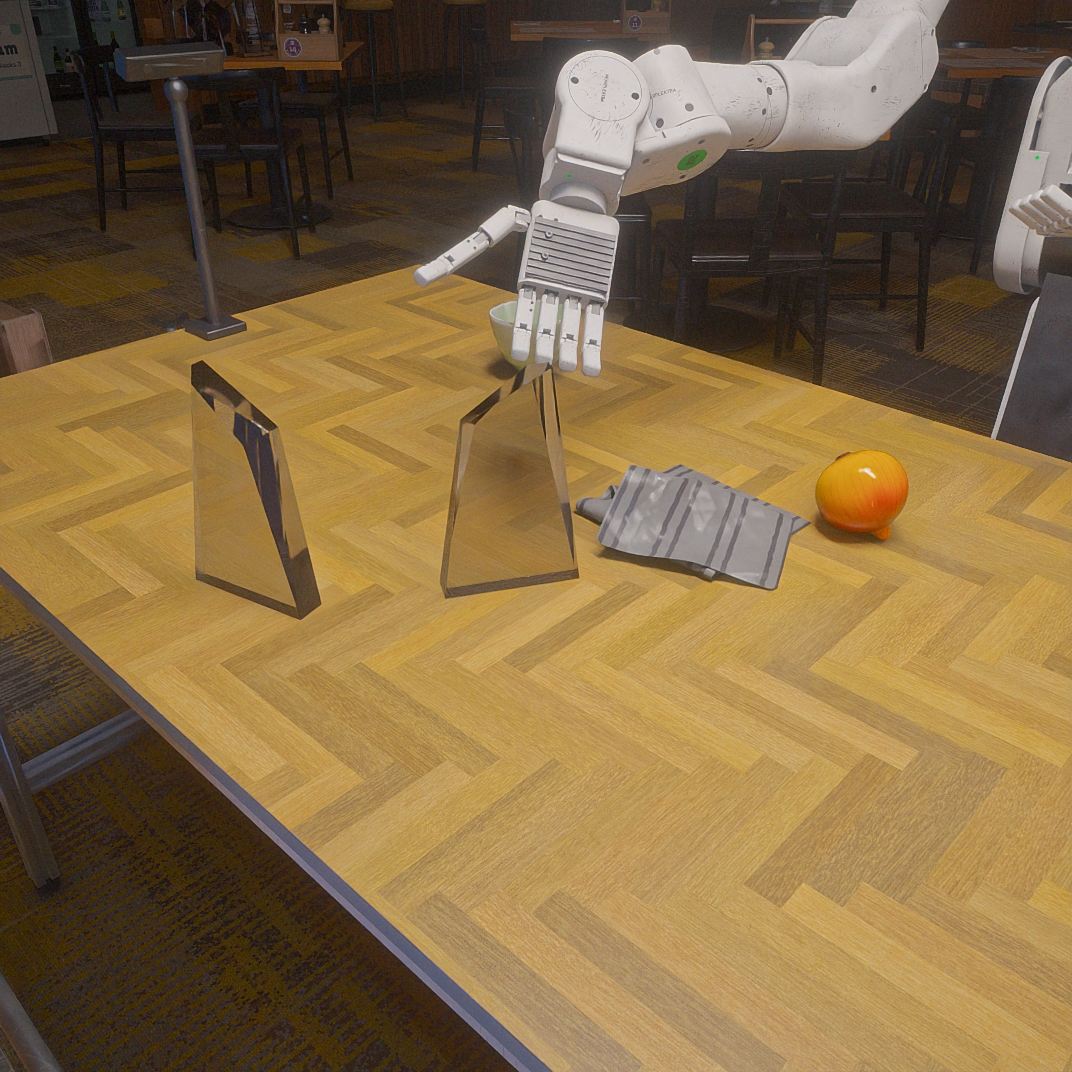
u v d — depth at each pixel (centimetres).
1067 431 120.0
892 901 56.2
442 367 123.9
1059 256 114.7
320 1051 127.2
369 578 83.8
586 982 51.8
